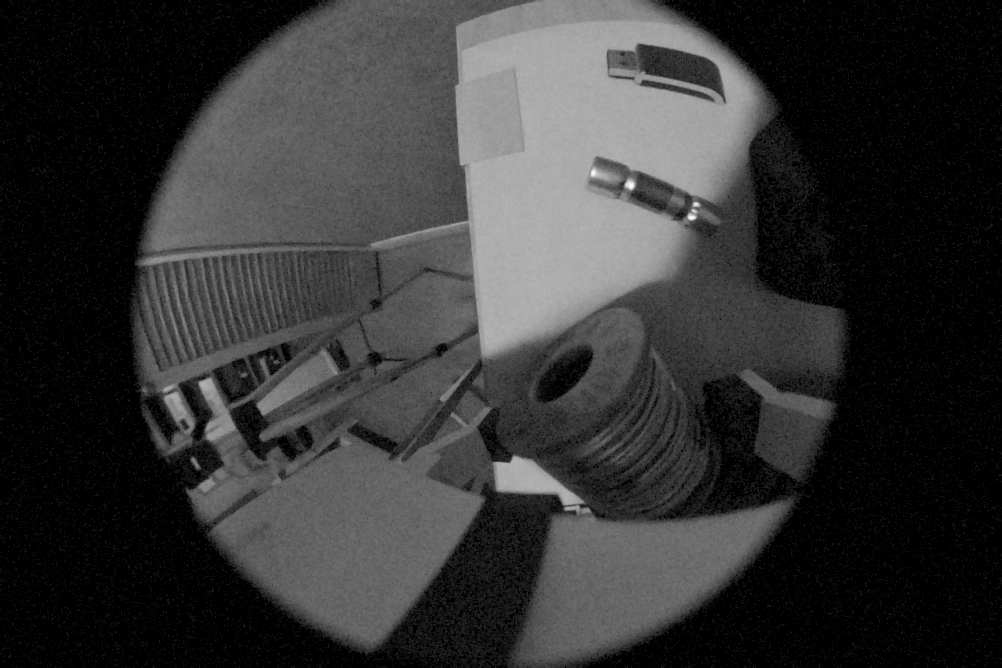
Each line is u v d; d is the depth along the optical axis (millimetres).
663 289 67
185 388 842
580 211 70
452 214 556
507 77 59
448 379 1068
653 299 69
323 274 714
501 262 86
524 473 119
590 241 72
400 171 269
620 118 53
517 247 82
